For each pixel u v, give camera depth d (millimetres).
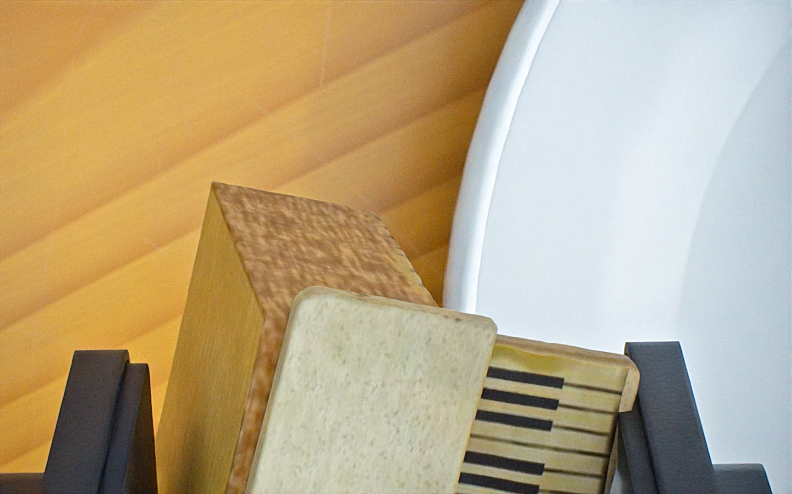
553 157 273
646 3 278
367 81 287
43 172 278
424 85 289
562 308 274
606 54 276
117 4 281
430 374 194
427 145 289
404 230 287
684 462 195
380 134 287
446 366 194
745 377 288
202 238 233
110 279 279
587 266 275
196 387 221
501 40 291
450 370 194
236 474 197
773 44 290
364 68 287
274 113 284
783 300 290
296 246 217
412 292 211
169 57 282
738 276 289
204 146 282
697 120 284
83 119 279
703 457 196
